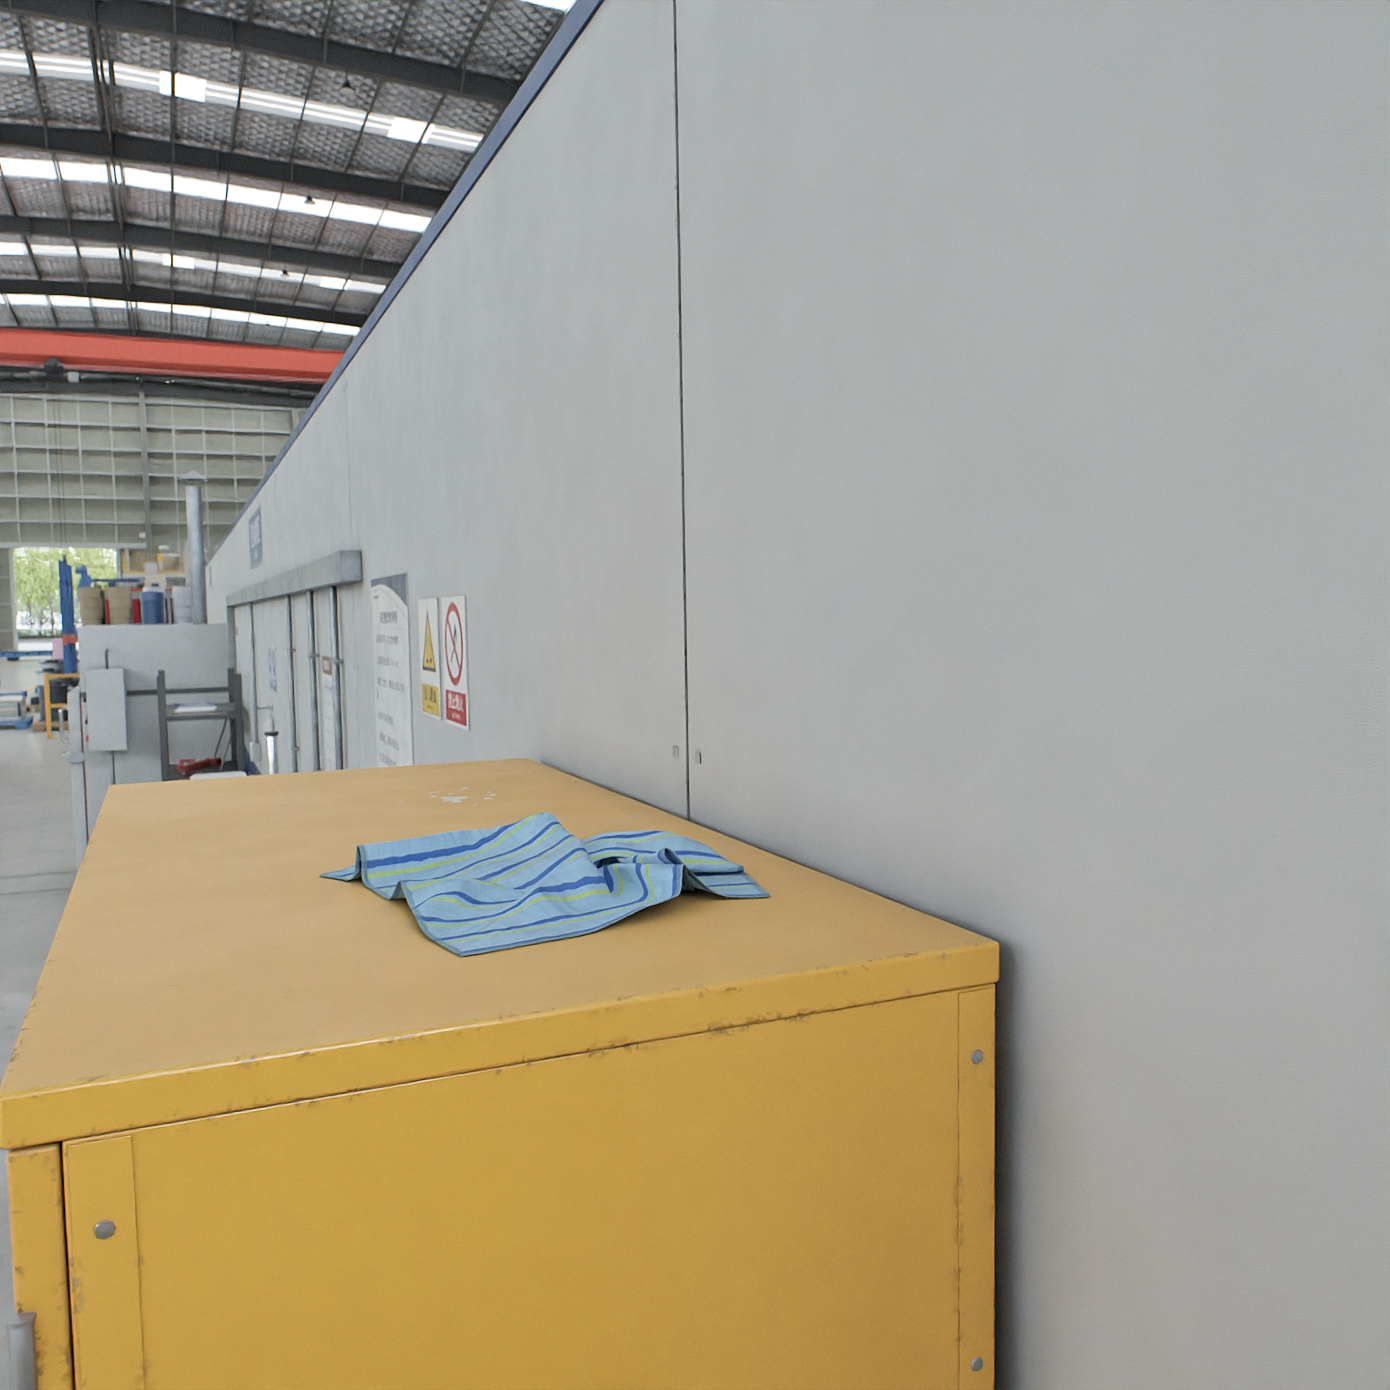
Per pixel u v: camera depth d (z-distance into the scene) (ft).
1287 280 1.529
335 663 10.059
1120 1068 1.866
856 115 2.439
